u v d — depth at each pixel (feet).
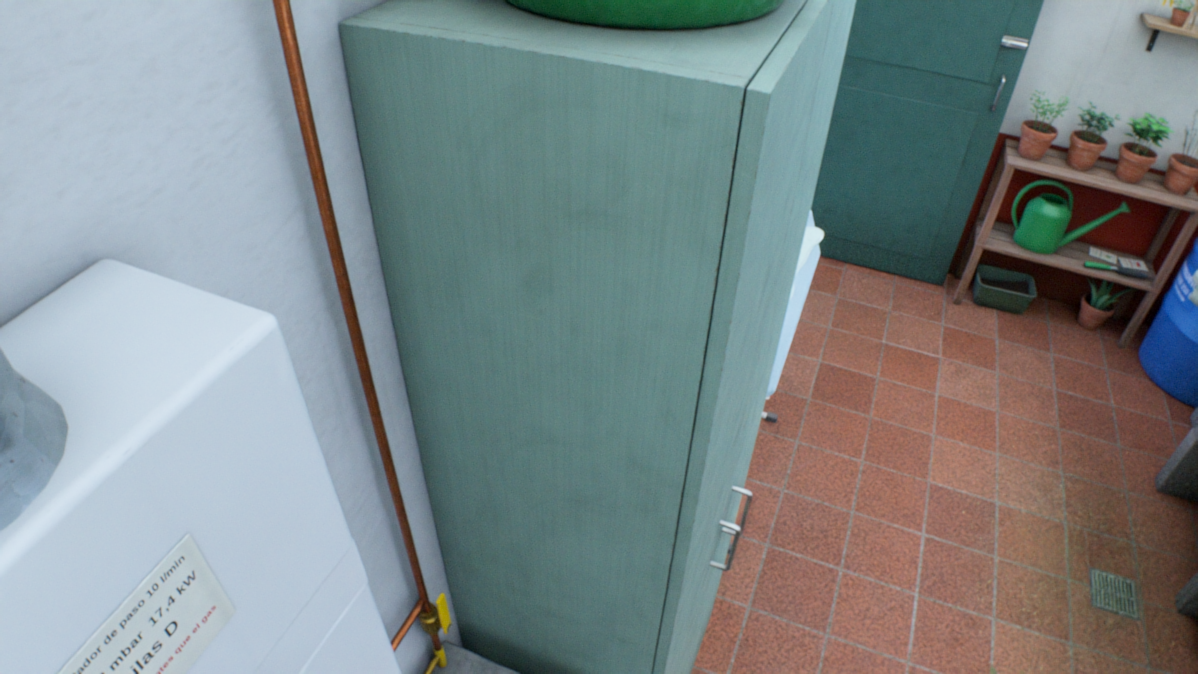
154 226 1.638
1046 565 7.940
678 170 1.867
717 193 1.862
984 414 9.762
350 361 2.534
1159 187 9.644
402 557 3.307
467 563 3.641
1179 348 9.728
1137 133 9.351
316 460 1.610
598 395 2.499
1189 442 8.229
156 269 1.676
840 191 11.709
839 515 8.482
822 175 11.671
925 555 8.059
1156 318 10.328
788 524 8.379
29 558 0.983
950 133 10.458
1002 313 11.495
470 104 1.995
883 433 9.478
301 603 1.694
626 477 2.708
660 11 1.896
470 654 3.966
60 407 1.160
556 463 2.828
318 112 2.046
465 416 2.882
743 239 1.918
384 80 2.059
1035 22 9.134
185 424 1.219
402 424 2.993
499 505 3.182
